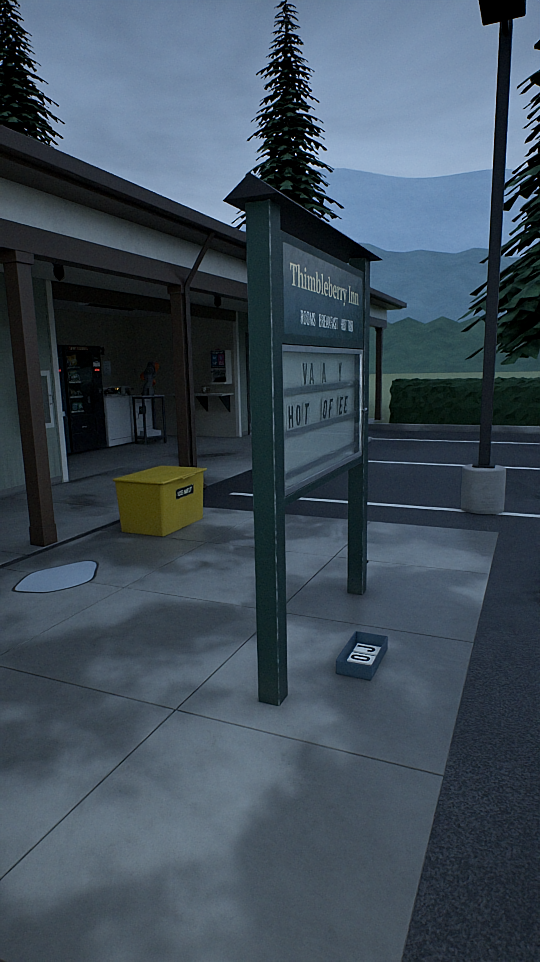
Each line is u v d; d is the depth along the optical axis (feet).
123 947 4.888
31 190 14.884
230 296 25.107
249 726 7.854
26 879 5.563
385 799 6.485
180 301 21.497
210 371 40.141
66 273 22.365
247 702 8.416
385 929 4.995
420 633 10.447
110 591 12.741
